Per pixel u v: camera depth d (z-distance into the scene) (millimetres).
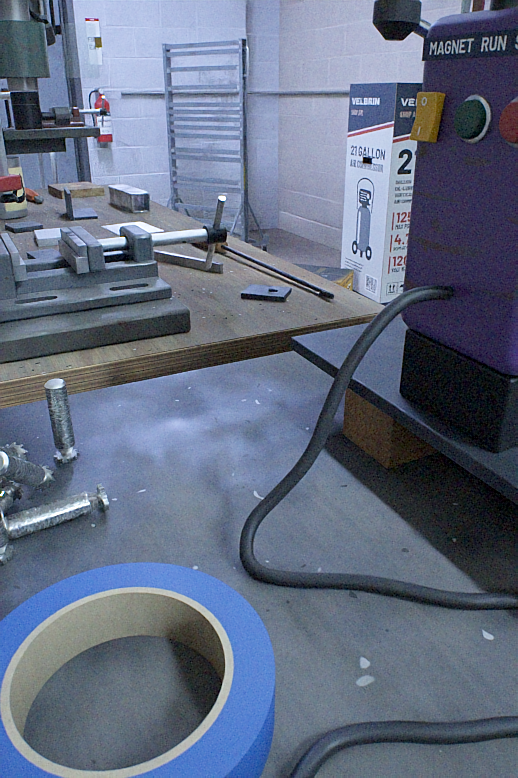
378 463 386
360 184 3370
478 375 306
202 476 373
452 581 292
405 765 210
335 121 4514
